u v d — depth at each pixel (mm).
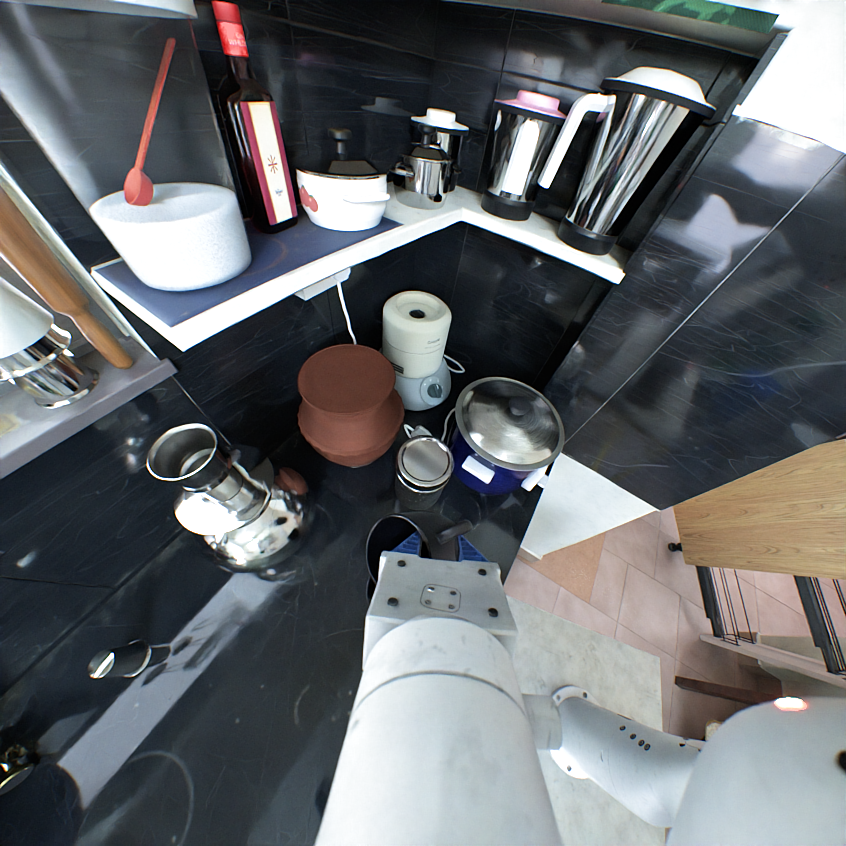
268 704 391
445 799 60
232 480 356
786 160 251
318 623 464
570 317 615
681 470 565
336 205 313
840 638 881
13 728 325
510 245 583
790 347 344
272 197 290
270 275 265
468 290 712
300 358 569
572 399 609
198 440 334
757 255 309
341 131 287
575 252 428
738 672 1115
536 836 58
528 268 595
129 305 229
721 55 287
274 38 258
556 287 590
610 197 356
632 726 325
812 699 51
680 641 1170
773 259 303
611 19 307
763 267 313
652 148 302
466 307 750
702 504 1259
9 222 201
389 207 421
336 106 350
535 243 450
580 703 422
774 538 967
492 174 427
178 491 366
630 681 485
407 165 384
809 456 890
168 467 308
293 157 345
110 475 351
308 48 287
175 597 451
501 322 722
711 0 215
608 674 489
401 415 577
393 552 225
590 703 418
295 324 510
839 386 336
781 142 245
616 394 542
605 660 502
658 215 343
